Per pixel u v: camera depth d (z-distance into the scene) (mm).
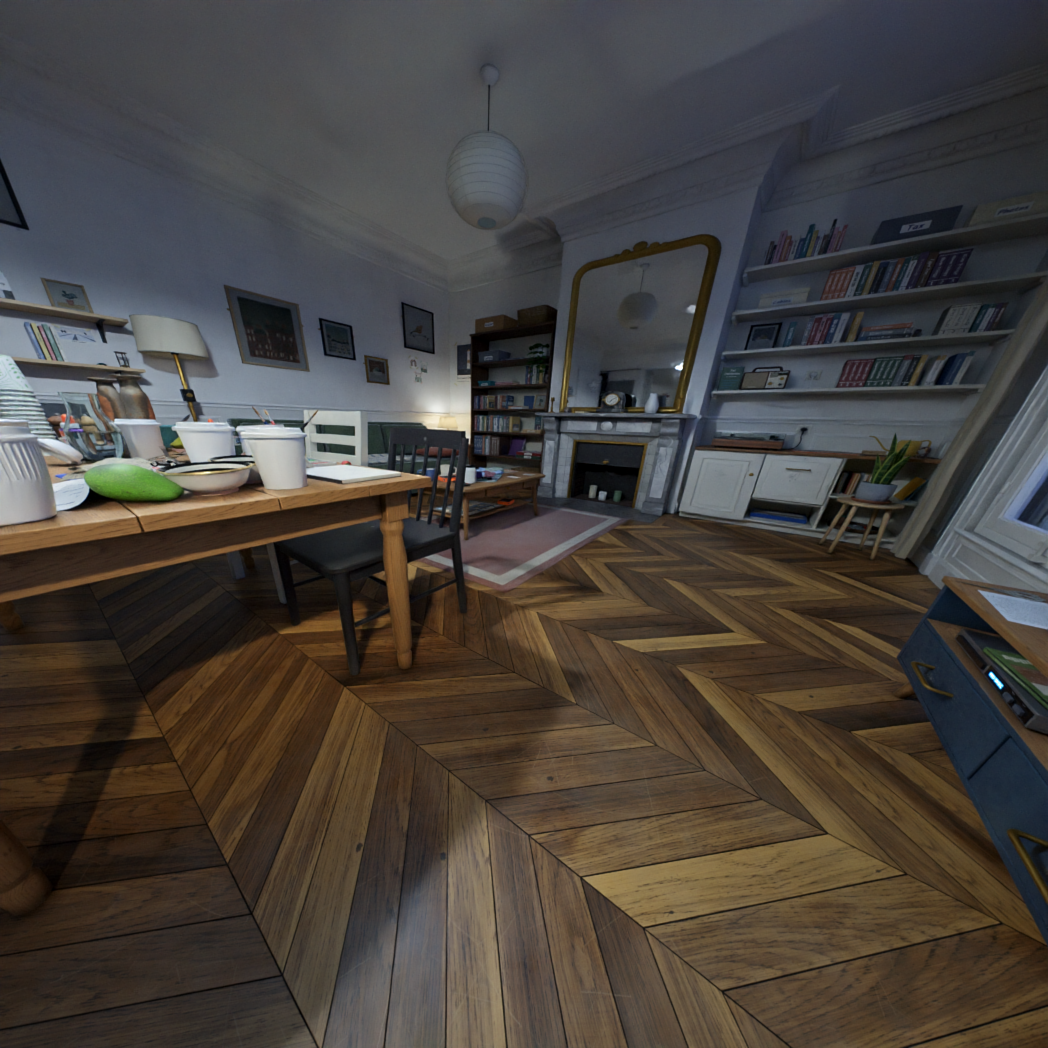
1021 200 1689
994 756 584
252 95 1783
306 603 1360
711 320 2405
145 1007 426
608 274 2672
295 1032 412
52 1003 427
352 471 789
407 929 497
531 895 537
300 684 947
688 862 583
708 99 1734
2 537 360
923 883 565
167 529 510
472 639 1165
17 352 1918
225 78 1697
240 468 553
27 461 383
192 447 675
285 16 1427
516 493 3609
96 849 578
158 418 2420
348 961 467
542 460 3366
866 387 2150
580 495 3600
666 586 1594
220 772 708
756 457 2396
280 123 1948
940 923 519
